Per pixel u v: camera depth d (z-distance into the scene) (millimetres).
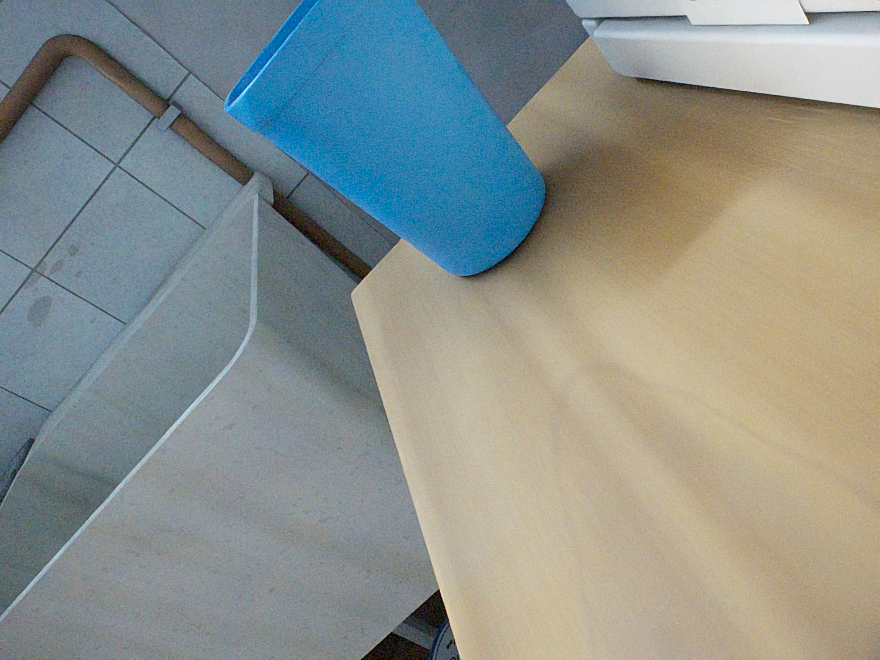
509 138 203
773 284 134
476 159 192
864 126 140
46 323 912
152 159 844
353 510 551
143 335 833
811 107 155
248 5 795
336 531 558
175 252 911
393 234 990
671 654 106
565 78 268
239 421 469
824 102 153
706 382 132
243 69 827
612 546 126
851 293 120
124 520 484
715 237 153
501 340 193
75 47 741
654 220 173
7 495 822
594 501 135
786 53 142
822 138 147
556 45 915
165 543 507
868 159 135
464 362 200
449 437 184
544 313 185
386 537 581
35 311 900
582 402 154
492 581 142
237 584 555
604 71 246
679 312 148
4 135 771
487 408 179
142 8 768
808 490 106
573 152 227
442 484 174
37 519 825
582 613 122
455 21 865
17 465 928
